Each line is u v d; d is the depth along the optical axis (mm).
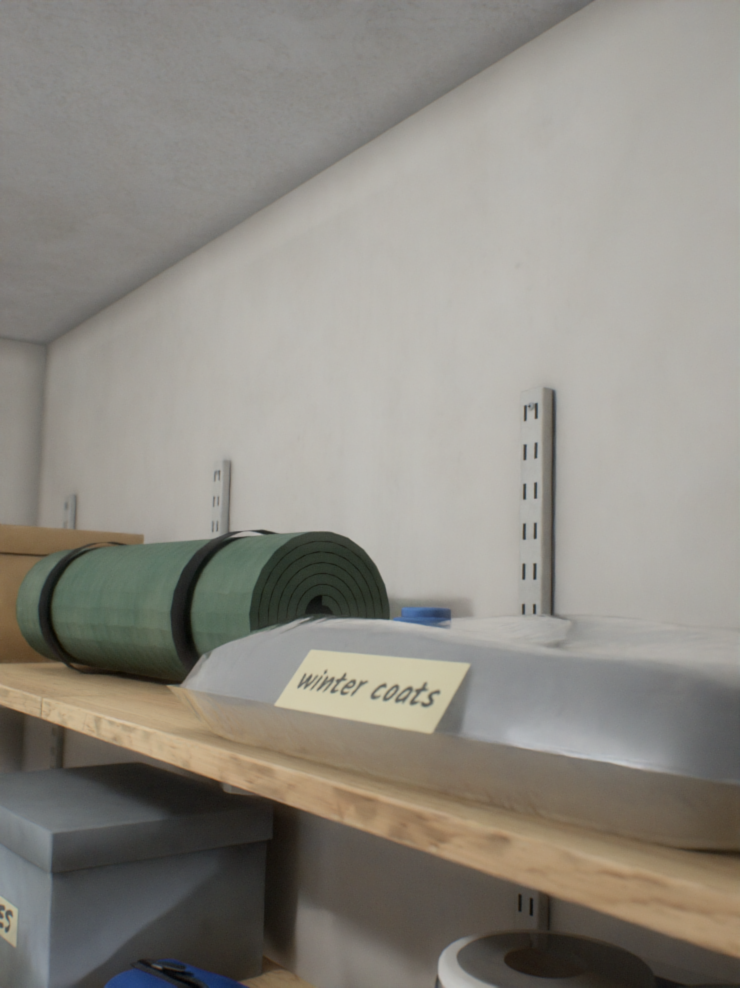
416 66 863
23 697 825
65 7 789
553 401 765
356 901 920
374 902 898
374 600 790
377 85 897
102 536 1258
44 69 883
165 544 919
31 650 1195
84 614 947
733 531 626
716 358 647
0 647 1171
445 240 892
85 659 1005
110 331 1581
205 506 1248
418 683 425
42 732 1698
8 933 902
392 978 867
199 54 853
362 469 970
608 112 742
